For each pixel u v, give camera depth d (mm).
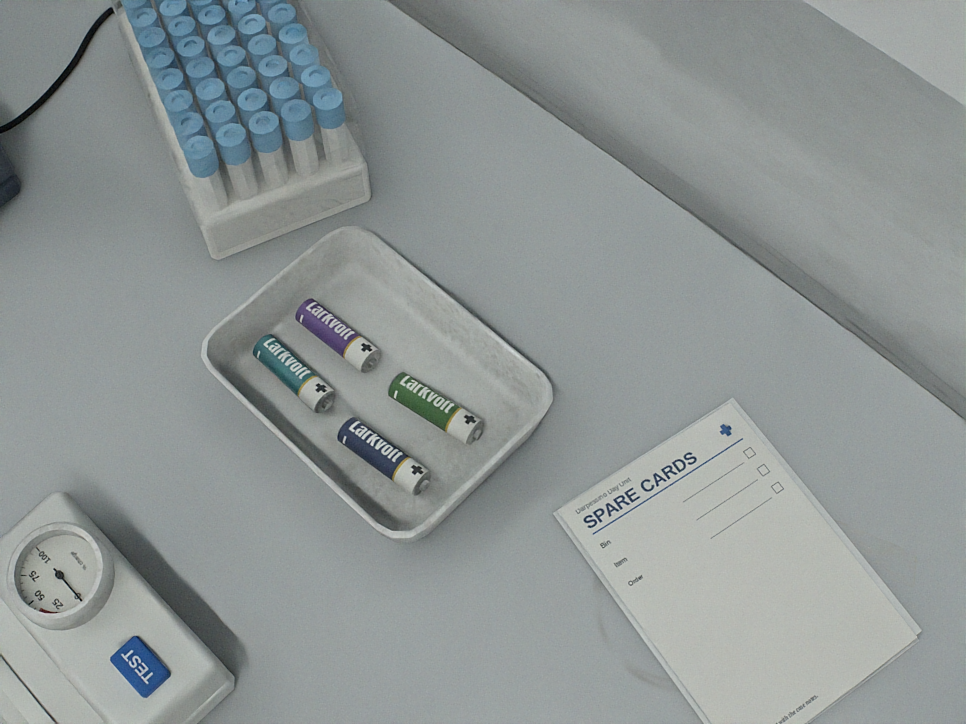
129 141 662
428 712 504
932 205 524
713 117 603
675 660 511
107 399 580
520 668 513
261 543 543
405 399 563
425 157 653
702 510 546
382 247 588
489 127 663
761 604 523
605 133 688
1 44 705
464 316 569
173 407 578
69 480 558
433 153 654
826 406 575
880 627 516
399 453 547
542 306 605
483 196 639
